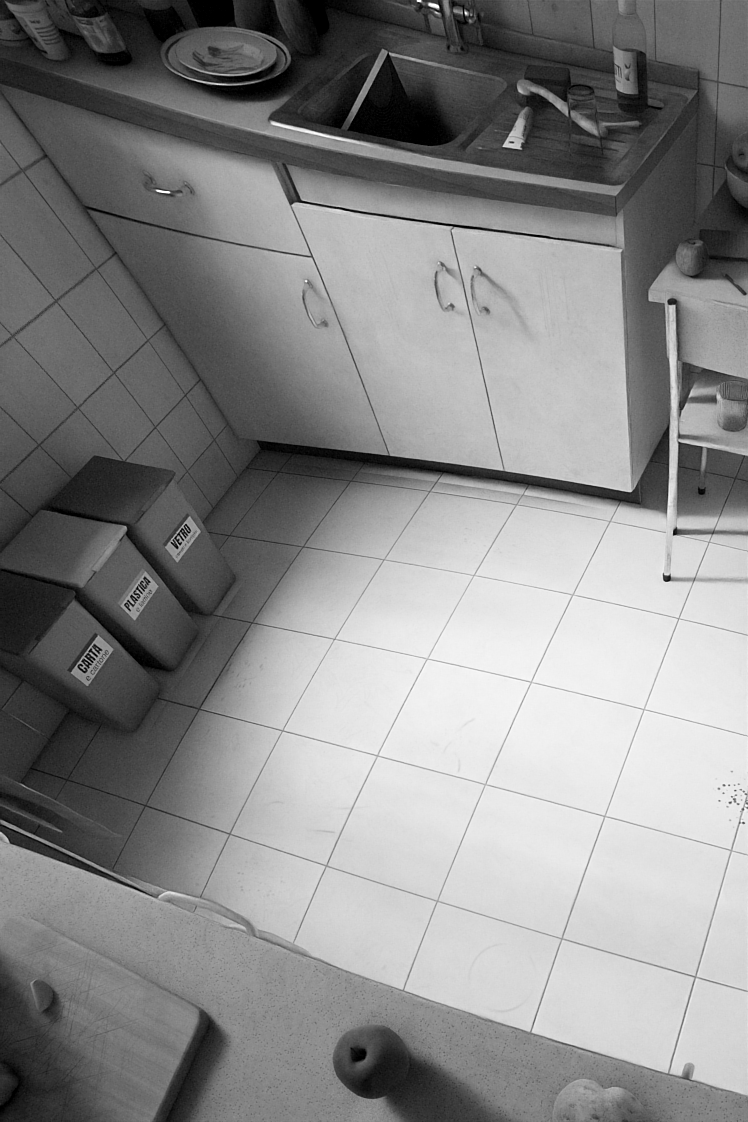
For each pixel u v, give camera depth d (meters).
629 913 1.564
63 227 1.355
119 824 1.556
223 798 1.599
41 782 1.582
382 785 1.635
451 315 1.436
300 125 1.163
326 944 1.494
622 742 1.710
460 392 1.647
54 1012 0.545
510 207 1.204
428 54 1.308
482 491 1.993
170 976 0.582
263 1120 0.546
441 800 1.631
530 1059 0.583
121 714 1.580
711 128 1.389
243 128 1.152
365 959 1.489
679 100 1.294
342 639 1.778
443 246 1.284
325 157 1.157
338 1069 0.517
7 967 0.556
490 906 1.550
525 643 1.797
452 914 1.538
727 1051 1.474
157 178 1.283
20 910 0.591
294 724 1.681
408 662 1.761
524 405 1.656
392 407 1.727
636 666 1.789
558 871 1.588
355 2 1.340
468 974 1.495
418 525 1.935
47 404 1.403
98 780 1.594
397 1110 0.560
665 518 1.981
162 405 1.656
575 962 1.519
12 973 0.554
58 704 1.626
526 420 1.702
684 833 1.637
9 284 1.297
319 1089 0.560
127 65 1.200
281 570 1.859
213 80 1.197
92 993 0.554
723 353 1.235
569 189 1.126
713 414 1.526
